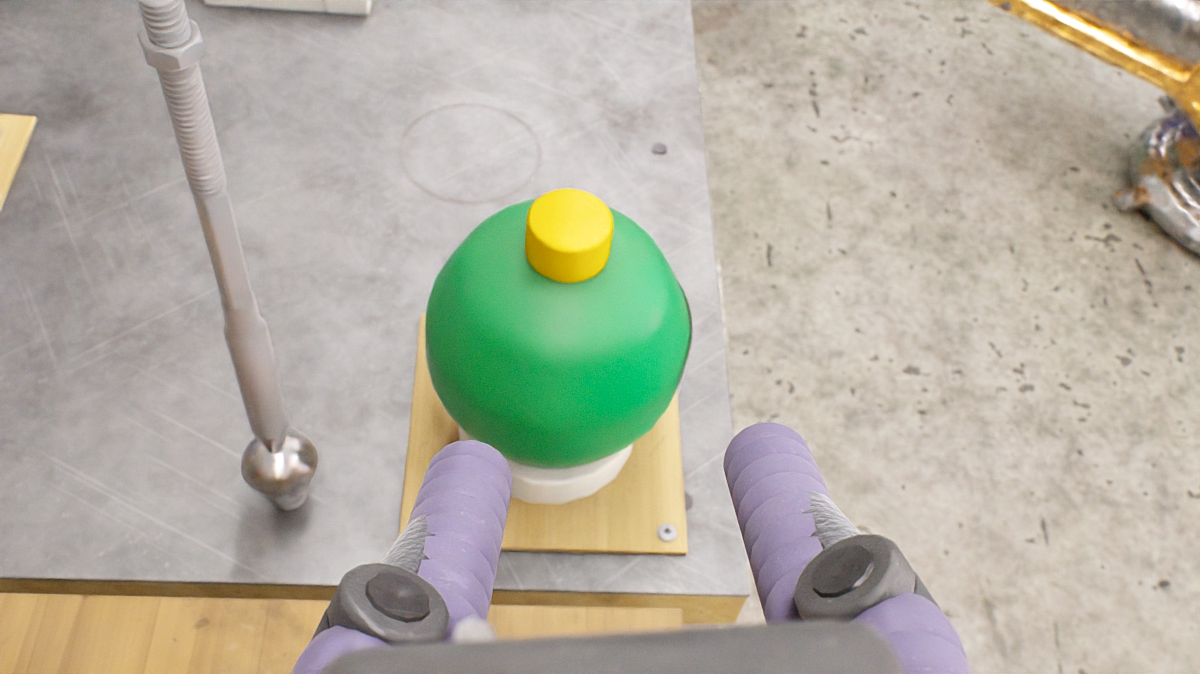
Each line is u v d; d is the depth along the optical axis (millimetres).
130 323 604
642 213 689
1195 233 1916
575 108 739
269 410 475
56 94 699
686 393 613
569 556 549
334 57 745
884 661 57
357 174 685
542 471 547
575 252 450
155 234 641
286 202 666
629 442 505
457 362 479
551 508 559
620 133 730
